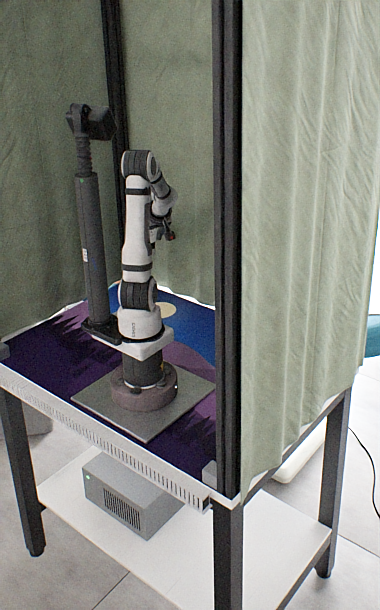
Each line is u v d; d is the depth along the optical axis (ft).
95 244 4.566
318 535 6.041
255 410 3.978
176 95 5.809
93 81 6.029
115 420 4.754
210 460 4.387
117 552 5.887
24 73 5.370
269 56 3.075
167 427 4.717
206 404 4.968
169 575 5.652
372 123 4.245
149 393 4.823
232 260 3.322
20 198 5.646
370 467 7.920
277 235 3.573
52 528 7.089
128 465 4.536
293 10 3.103
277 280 3.700
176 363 5.507
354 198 4.363
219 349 3.623
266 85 3.118
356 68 3.902
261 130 3.173
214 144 3.127
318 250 4.111
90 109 4.258
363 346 5.347
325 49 3.470
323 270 4.212
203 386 5.141
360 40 3.846
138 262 4.508
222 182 3.205
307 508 7.316
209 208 6.020
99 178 6.384
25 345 5.809
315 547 5.914
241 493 3.969
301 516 6.258
